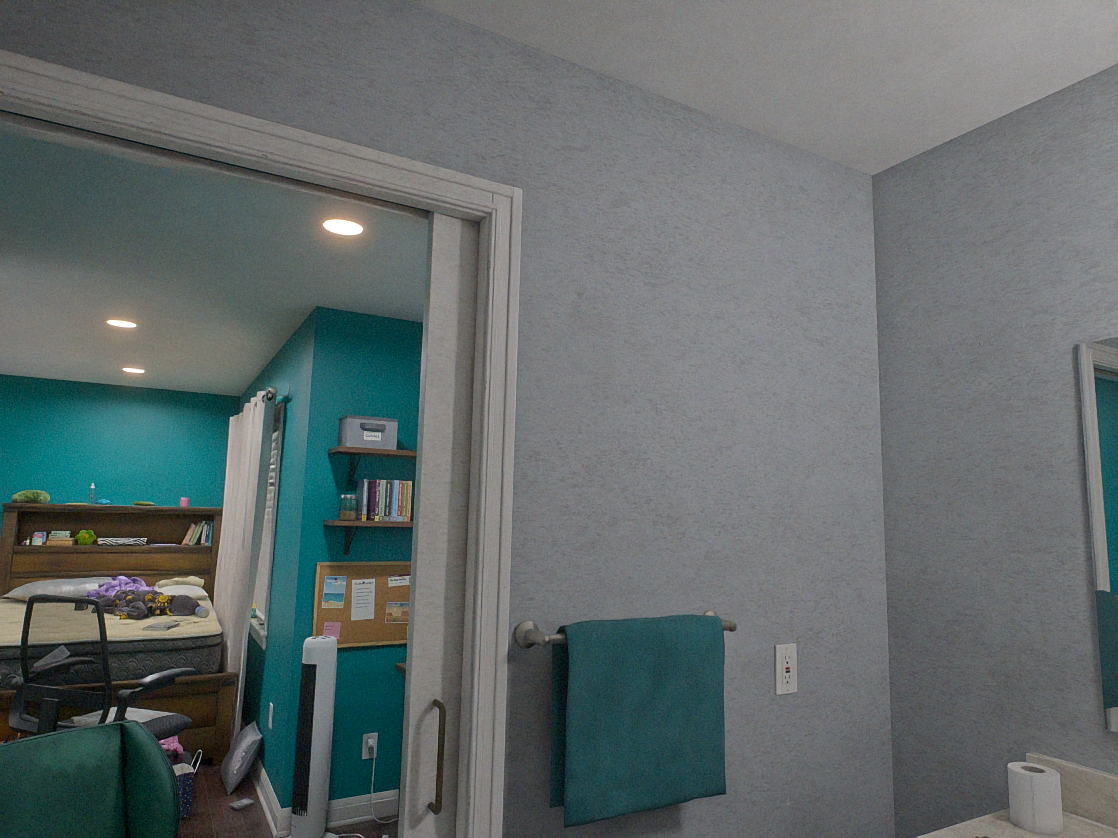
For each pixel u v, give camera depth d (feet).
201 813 11.219
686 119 5.691
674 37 4.902
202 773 12.899
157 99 3.775
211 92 3.960
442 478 4.537
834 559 6.008
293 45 4.210
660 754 4.585
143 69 3.804
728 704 5.299
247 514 13.674
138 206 7.893
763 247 5.972
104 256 9.515
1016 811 4.677
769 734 5.464
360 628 11.381
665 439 5.263
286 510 12.445
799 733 5.615
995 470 5.560
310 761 10.087
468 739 4.302
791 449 5.891
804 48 4.984
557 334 4.899
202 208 7.905
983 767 5.451
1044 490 5.243
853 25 4.741
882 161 6.518
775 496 5.749
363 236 8.602
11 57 3.477
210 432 20.775
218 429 20.887
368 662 11.426
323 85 4.274
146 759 5.790
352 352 11.806
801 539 5.843
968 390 5.800
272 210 7.914
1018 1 4.488
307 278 10.222
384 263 9.525
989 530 5.562
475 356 4.699
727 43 4.951
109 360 16.406
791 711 5.598
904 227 6.437
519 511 4.622
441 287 4.667
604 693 4.429
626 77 5.362
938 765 5.754
